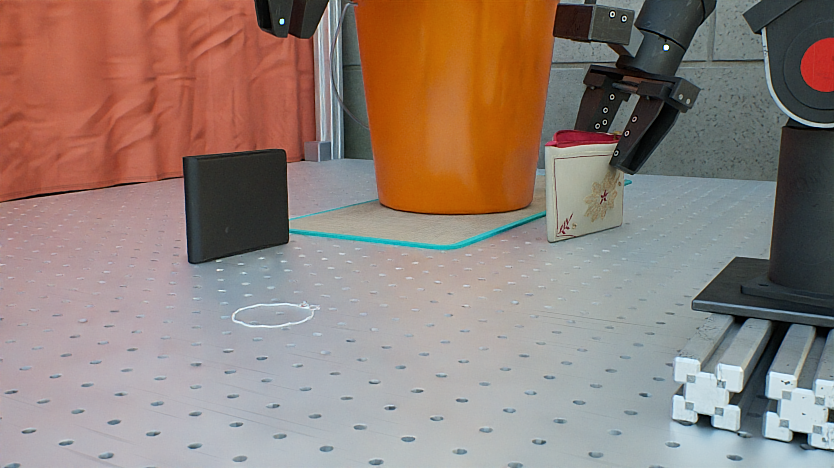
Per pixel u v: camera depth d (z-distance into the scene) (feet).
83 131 3.858
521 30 2.910
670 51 2.615
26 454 1.139
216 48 4.536
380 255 2.417
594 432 1.204
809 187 1.443
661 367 1.473
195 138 4.500
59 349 1.583
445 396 1.342
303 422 1.242
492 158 3.001
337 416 1.264
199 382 1.408
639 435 1.193
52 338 1.651
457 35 2.850
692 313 1.810
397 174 3.088
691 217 3.057
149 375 1.442
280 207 2.545
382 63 2.998
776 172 4.257
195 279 2.134
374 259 2.364
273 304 1.882
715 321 1.403
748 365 1.220
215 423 1.240
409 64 2.923
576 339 1.633
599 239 2.658
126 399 1.334
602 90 2.796
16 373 1.454
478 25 2.845
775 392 1.159
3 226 2.918
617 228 2.838
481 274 2.178
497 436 1.191
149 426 1.230
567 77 4.732
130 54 4.048
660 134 2.584
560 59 4.734
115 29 3.997
